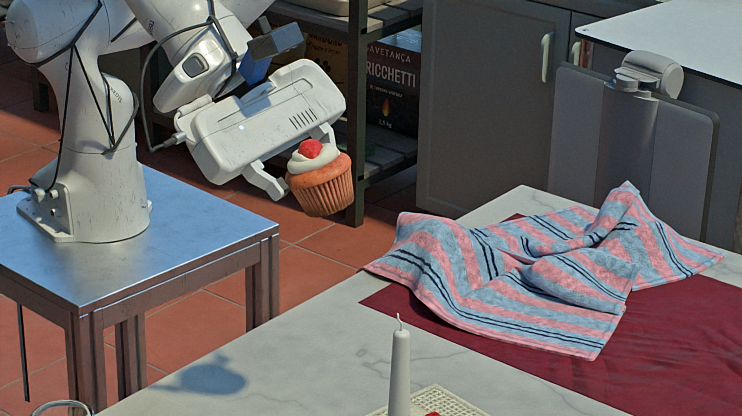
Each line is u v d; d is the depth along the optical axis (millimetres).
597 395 1823
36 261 2251
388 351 1910
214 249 2300
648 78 2542
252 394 1811
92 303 2143
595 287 2033
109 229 2311
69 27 2159
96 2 2187
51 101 4814
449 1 3732
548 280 2025
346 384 1836
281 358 1889
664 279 2095
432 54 3815
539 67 3562
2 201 2442
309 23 3882
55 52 2166
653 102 2527
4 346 3410
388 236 3968
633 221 2161
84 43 2182
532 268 2034
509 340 1931
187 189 2500
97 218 2303
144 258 2267
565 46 3553
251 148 1601
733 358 1909
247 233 2353
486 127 3782
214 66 1608
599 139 2639
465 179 3879
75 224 2304
